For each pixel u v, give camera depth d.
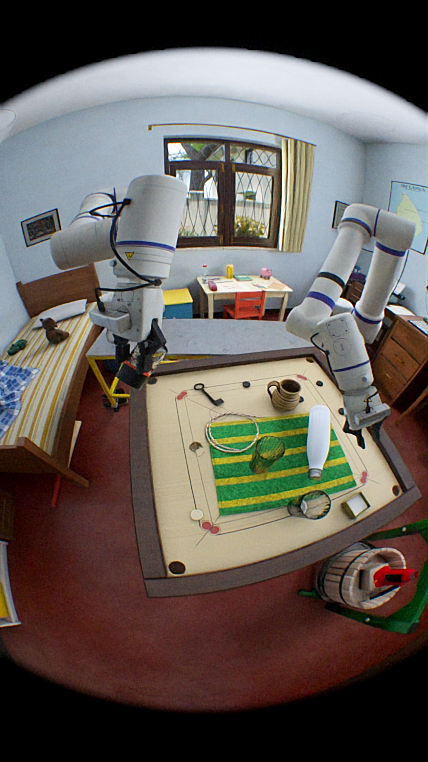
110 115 0.531
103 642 0.332
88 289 1.915
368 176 1.142
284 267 2.182
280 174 1.357
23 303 1.774
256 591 0.663
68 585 0.599
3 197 0.835
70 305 1.744
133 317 0.327
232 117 0.739
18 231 1.206
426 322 1.212
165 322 1.320
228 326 1.273
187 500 0.513
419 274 1.287
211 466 0.587
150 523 0.444
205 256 1.965
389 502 0.435
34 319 1.826
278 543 0.414
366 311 0.821
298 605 0.560
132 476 0.539
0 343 1.421
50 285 1.745
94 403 1.577
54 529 0.851
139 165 1.097
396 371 1.390
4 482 1.004
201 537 0.437
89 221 0.334
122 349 0.407
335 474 0.539
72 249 0.313
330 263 0.552
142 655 0.302
